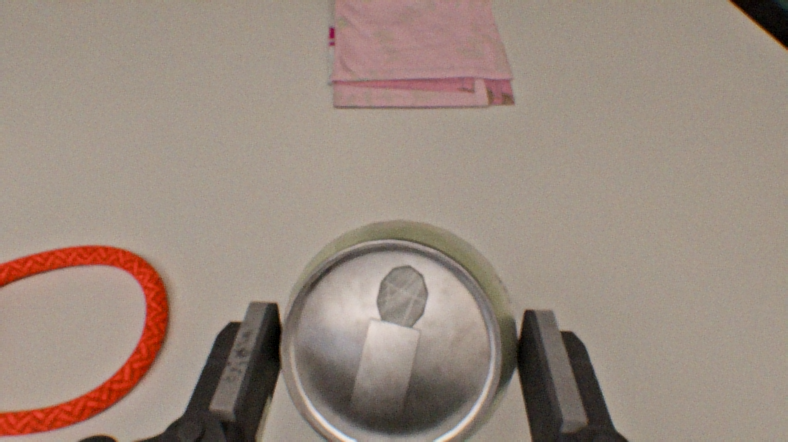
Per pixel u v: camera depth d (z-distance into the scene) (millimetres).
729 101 428
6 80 429
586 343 304
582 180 376
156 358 295
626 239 347
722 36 479
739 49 469
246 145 391
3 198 359
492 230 350
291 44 463
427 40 455
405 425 134
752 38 478
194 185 368
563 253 340
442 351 134
